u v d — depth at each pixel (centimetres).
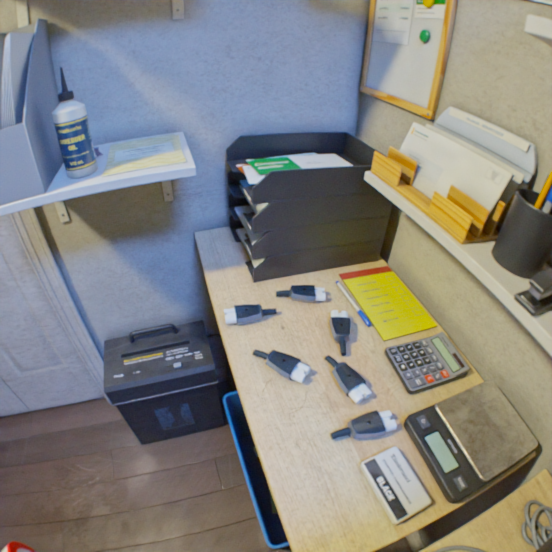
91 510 99.2
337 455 48.8
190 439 123.6
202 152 78.1
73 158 49.7
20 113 41.7
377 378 59.3
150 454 117.6
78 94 58.0
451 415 50.2
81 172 52.0
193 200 86.2
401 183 57.4
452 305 67.5
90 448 116.4
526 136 41.2
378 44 65.1
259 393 56.3
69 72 54.0
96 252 85.9
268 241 70.1
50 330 100.4
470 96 48.6
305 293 71.4
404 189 55.5
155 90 64.0
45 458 110.3
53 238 78.2
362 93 78.5
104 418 126.5
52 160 52.8
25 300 90.2
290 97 75.0
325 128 83.6
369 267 83.1
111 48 54.1
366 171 62.5
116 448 117.9
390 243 84.7
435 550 37.5
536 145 40.0
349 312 71.2
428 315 71.1
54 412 125.4
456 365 59.4
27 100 39.9
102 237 83.7
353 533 40.3
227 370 128.6
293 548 38.9
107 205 78.4
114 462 113.7
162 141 66.3
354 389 55.2
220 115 73.1
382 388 57.8
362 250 80.9
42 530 90.2
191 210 88.0
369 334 67.0
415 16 51.4
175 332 108.1
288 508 42.8
